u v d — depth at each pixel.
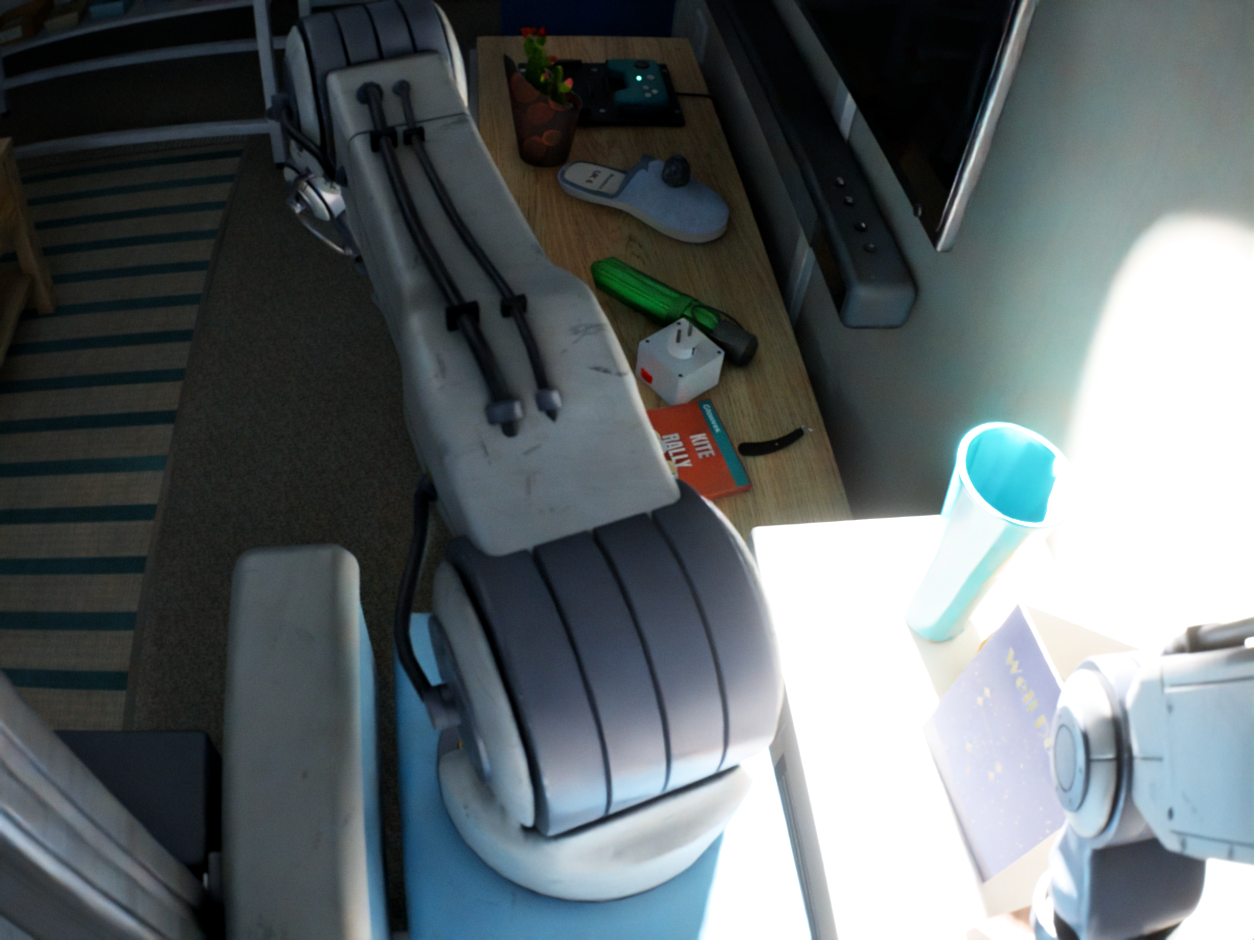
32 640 1.442
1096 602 0.717
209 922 0.299
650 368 1.191
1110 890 0.286
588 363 0.349
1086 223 0.704
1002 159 0.823
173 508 1.638
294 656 0.362
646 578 0.310
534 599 0.302
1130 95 0.619
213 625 1.507
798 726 0.671
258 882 0.306
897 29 0.845
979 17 0.692
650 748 0.305
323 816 0.324
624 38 1.780
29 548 1.550
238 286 1.998
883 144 0.909
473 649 0.301
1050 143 0.741
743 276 1.361
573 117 1.423
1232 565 0.551
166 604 1.520
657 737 0.304
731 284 1.348
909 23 0.819
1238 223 0.521
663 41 1.785
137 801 0.324
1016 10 0.638
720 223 1.382
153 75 2.555
